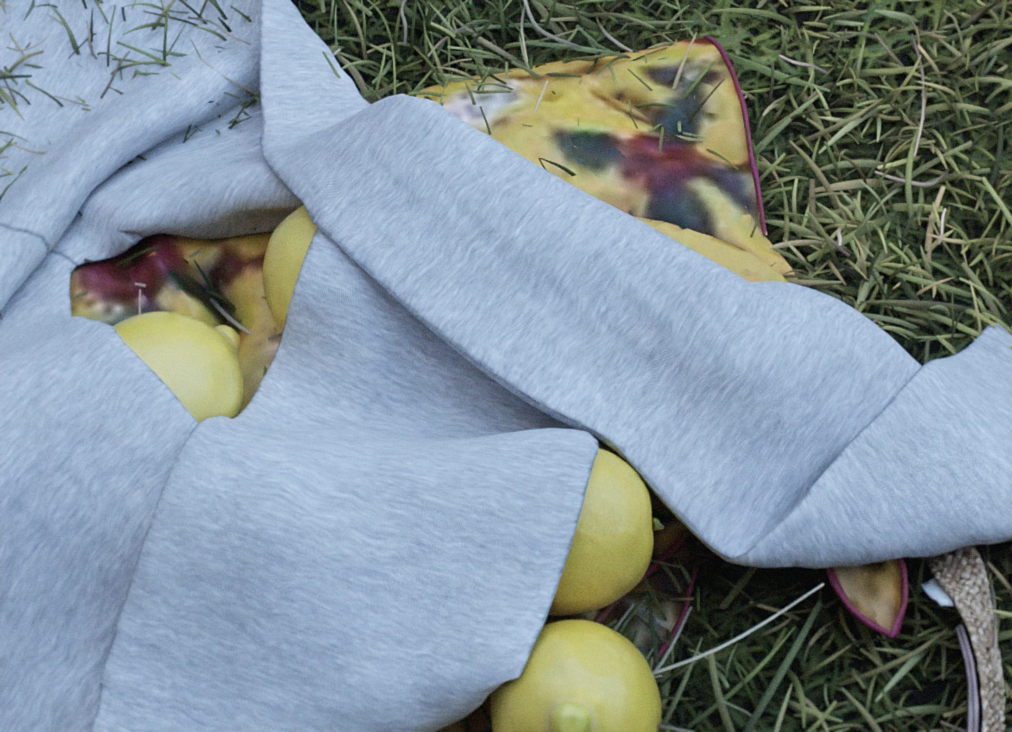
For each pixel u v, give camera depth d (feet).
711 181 3.653
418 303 3.316
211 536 3.091
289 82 3.739
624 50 3.891
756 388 3.238
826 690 3.263
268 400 3.340
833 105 3.836
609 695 3.020
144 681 3.082
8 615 3.190
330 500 3.105
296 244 3.395
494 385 3.370
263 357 3.496
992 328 3.576
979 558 3.305
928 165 3.750
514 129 3.718
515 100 3.778
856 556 3.246
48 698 3.160
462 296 3.324
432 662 3.058
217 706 3.063
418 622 3.078
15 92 3.796
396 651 3.065
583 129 3.720
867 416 3.291
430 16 3.937
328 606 3.064
